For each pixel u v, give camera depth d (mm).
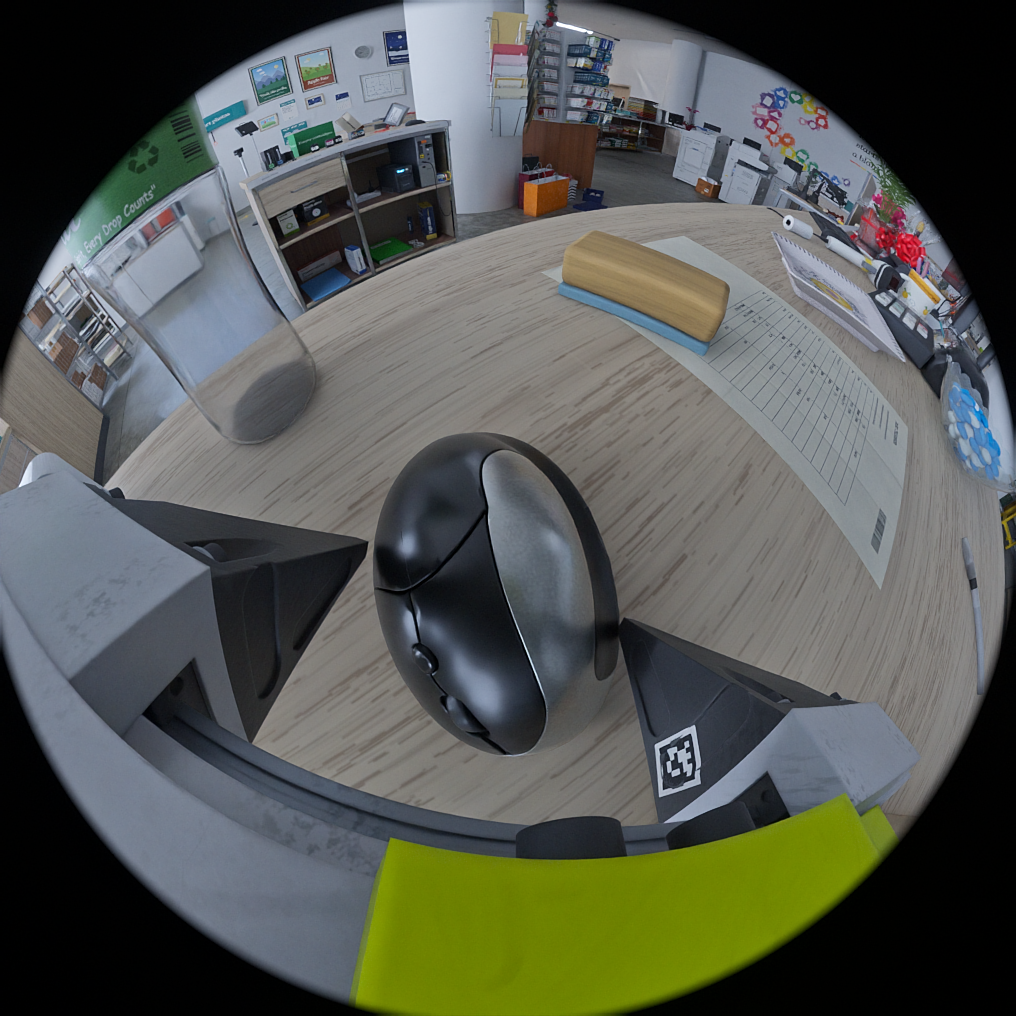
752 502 134
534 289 195
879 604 109
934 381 184
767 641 109
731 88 2942
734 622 114
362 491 139
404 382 163
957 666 78
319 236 1552
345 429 152
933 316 262
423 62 967
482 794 93
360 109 3129
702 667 59
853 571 118
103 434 1414
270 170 825
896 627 102
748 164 2489
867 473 141
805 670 102
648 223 262
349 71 2224
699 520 131
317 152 863
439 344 174
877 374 186
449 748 100
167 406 1492
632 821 86
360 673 110
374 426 152
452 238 1787
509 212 2268
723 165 2922
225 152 2351
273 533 59
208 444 154
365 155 1237
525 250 221
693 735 53
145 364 1766
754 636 111
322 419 155
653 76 4064
